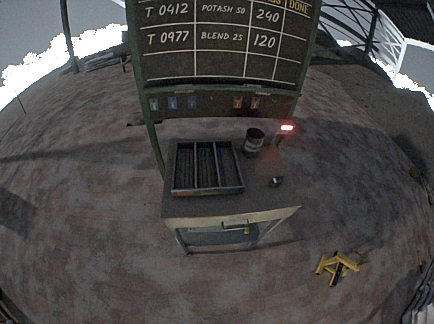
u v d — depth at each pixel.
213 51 0.585
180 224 0.636
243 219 0.646
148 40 0.511
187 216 0.580
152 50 0.550
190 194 0.624
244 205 0.617
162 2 0.388
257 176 0.716
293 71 0.654
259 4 0.410
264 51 0.585
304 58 0.592
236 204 0.620
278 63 0.627
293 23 0.461
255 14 0.449
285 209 0.621
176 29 0.493
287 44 0.547
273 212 0.626
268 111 0.845
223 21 0.479
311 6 0.371
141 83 0.674
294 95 0.705
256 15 0.453
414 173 1.797
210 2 0.410
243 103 0.802
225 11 0.444
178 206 0.606
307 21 0.438
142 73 0.625
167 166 0.740
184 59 0.604
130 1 0.358
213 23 0.485
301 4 0.376
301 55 0.582
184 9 0.427
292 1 0.374
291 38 0.521
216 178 0.694
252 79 0.697
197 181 0.681
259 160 0.784
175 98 0.747
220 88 0.674
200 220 0.611
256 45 0.564
